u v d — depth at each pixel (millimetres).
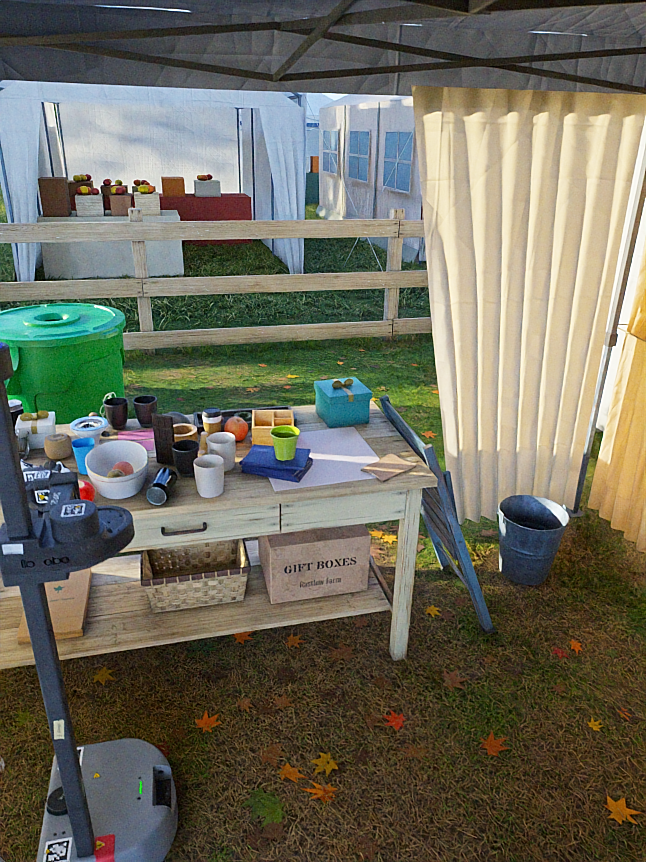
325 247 10202
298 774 1928
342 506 2028
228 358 5410
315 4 2040
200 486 1881
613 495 3083
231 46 2134
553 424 2936
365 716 2124
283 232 5258
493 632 2472
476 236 2497
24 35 1988
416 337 5880
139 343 5347
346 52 2216
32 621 1251
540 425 2968
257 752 1993
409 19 1101
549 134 2419
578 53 2360
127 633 2174
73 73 2062
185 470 1976
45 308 3432
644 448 2833
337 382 2373
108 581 2420
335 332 5717
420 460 2135
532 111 2353
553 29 2328
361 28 2202
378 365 5316
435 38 2270
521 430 2956
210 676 2266
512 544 2700
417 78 2303
